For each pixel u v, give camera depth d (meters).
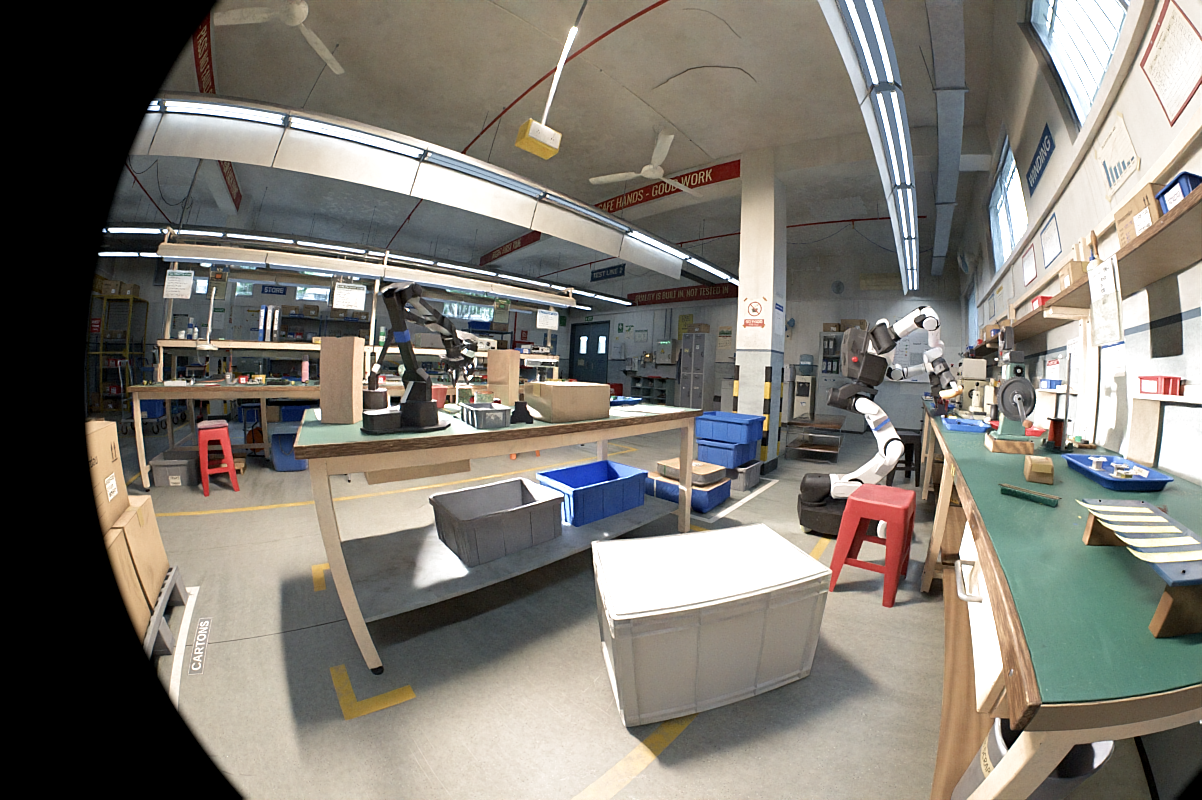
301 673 0.385
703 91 2.517
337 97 1.466
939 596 1.273
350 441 0.624
